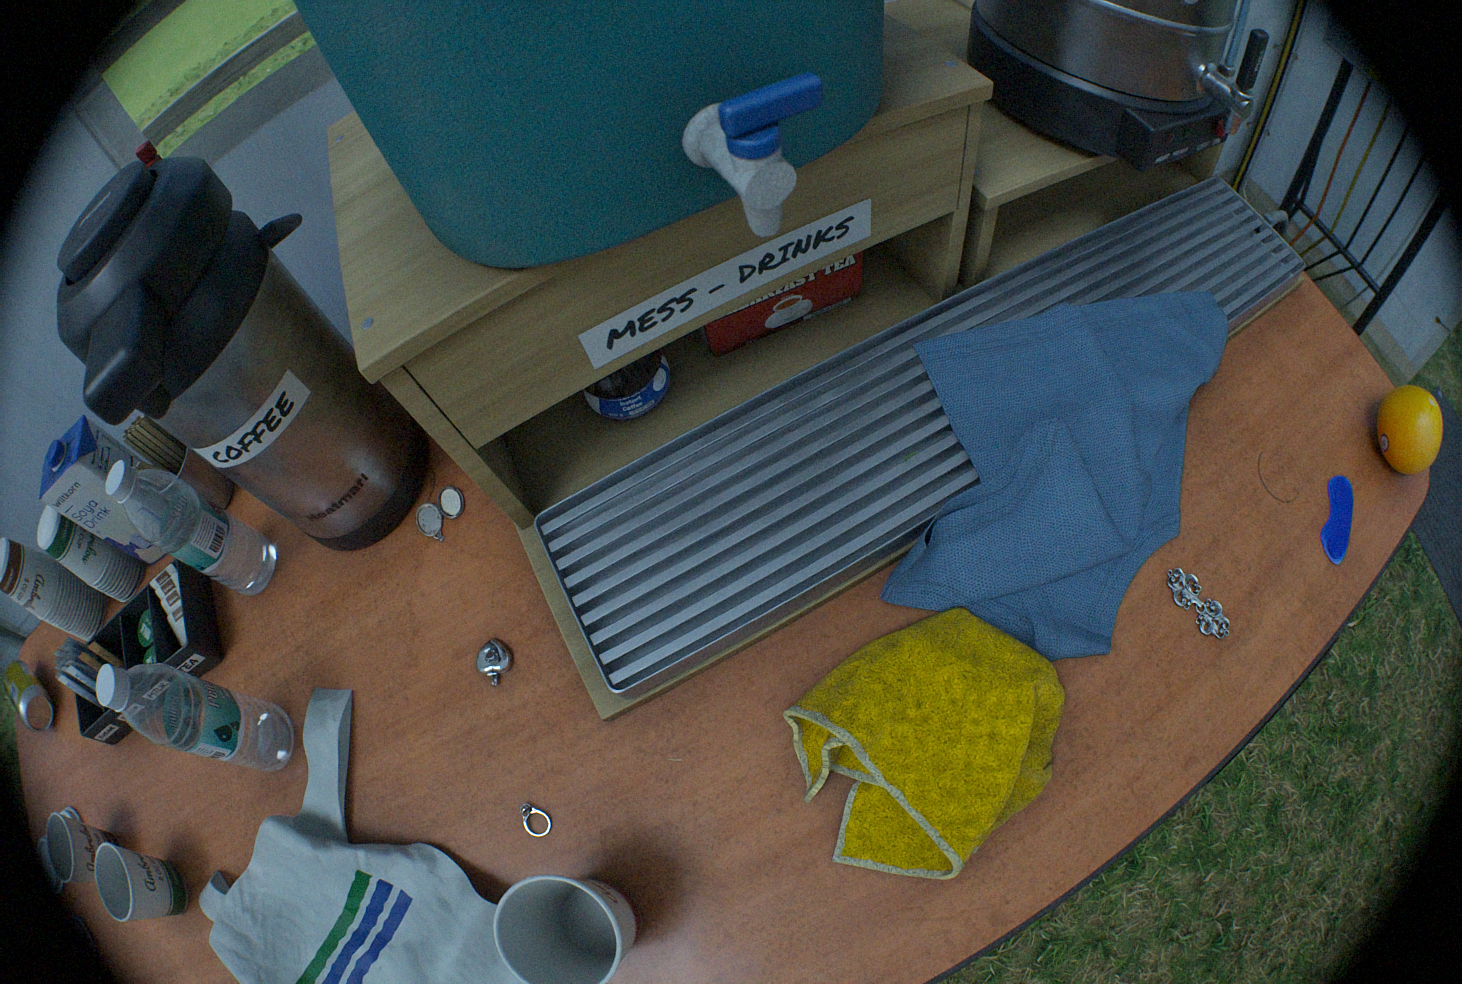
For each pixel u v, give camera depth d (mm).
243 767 495
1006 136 490
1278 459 487
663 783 461
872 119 354
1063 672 453
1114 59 376
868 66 303
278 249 594
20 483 533
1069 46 390
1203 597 455
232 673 534
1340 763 938
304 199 569
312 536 544
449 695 504
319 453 457
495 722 492
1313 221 1129
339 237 379
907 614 487
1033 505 472
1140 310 514
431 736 492
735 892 424
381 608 541
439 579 545
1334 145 1062
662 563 506
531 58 217
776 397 534
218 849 463
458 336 351
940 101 360
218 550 494
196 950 417
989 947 383
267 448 416
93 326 258
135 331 247
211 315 323
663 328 430
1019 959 941
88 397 236
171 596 533
